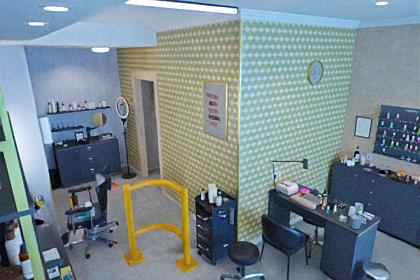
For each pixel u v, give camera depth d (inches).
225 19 121.03
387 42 154.15
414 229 147.59
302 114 153.83
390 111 158.55
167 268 138.36
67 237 150.61
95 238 153.70
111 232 165.76
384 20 151.14
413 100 149.24
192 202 176.94
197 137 158.08
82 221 142.01
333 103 169.55
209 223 131.99
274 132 143.38
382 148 165.57
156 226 145.74
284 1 96.55
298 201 137.00
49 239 99.75
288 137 151.16
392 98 157.12
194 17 134.93
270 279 130.85
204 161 156.75
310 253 144.19
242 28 116.26
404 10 121.66
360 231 115.46
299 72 144.21
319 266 138.45
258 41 123.03
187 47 149.74
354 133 177.42
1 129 80.99
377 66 160.35
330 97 166.17
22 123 144.29
